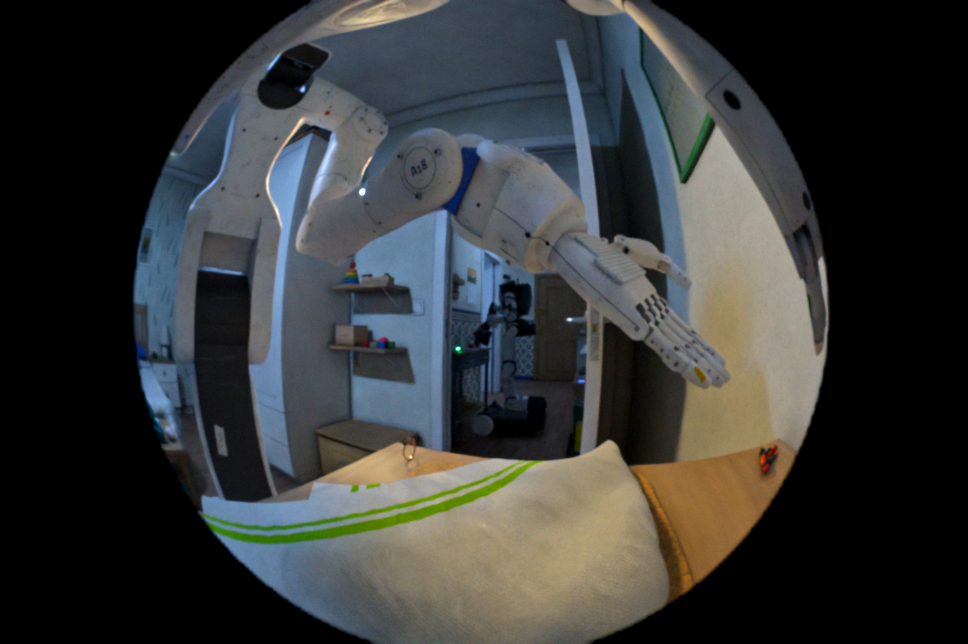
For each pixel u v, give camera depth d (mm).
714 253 466
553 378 6262
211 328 341
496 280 5129
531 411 2945
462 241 3609
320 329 1781
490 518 165
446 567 114
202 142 1539
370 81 1606
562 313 6303
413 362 1884
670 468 216
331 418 1817
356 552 113
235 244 401
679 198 645
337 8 71
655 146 776
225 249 391
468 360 2778
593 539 118
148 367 1100
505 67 1549
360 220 380
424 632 60
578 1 56
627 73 852
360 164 563
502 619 72
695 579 59
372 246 2046
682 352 190
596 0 57
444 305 1846
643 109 800
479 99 1860
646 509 127
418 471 238
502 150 257
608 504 153
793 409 171
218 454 307
